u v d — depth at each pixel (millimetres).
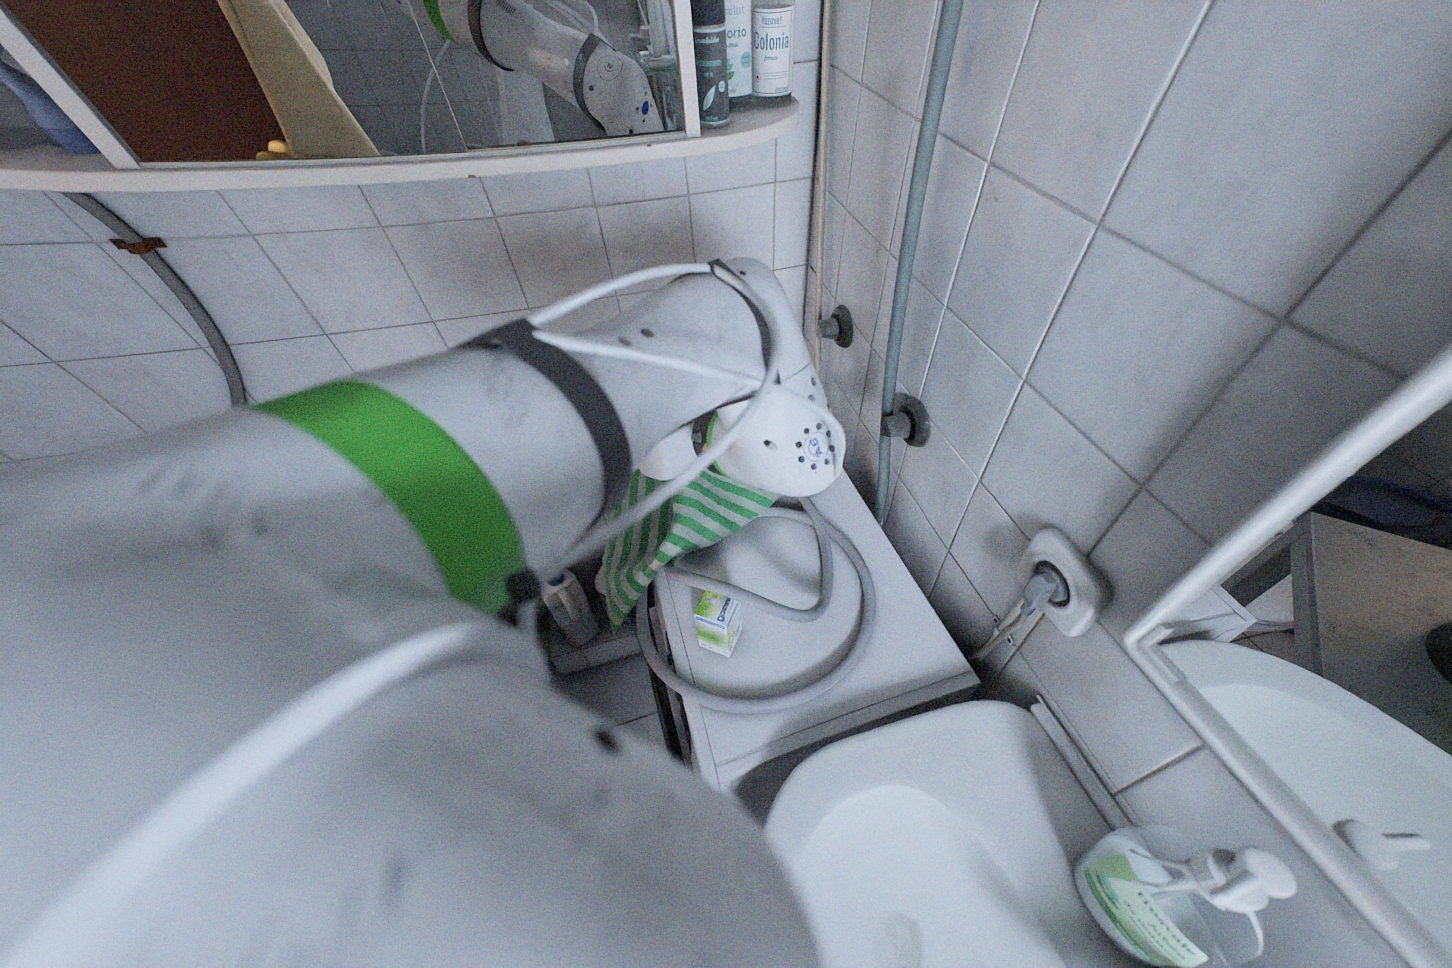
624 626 1578
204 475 177
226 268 836
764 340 448
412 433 215
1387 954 412
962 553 759
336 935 100
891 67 687
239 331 895
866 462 1006
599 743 143
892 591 822
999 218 559
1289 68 340
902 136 690
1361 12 314
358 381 230
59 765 111
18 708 118
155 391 928
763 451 506
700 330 389
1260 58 351
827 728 694
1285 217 351
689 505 772
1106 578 531
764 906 110
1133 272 440
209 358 912
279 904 103
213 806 112
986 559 708
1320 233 338
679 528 758
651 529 883
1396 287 316
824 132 858
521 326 282
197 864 108
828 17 789
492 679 150
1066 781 620
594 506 291
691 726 701
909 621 789
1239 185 368
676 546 753
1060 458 548
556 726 138
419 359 255
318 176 652
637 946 99
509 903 102
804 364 498
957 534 760
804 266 1075
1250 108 358
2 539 150
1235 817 479
